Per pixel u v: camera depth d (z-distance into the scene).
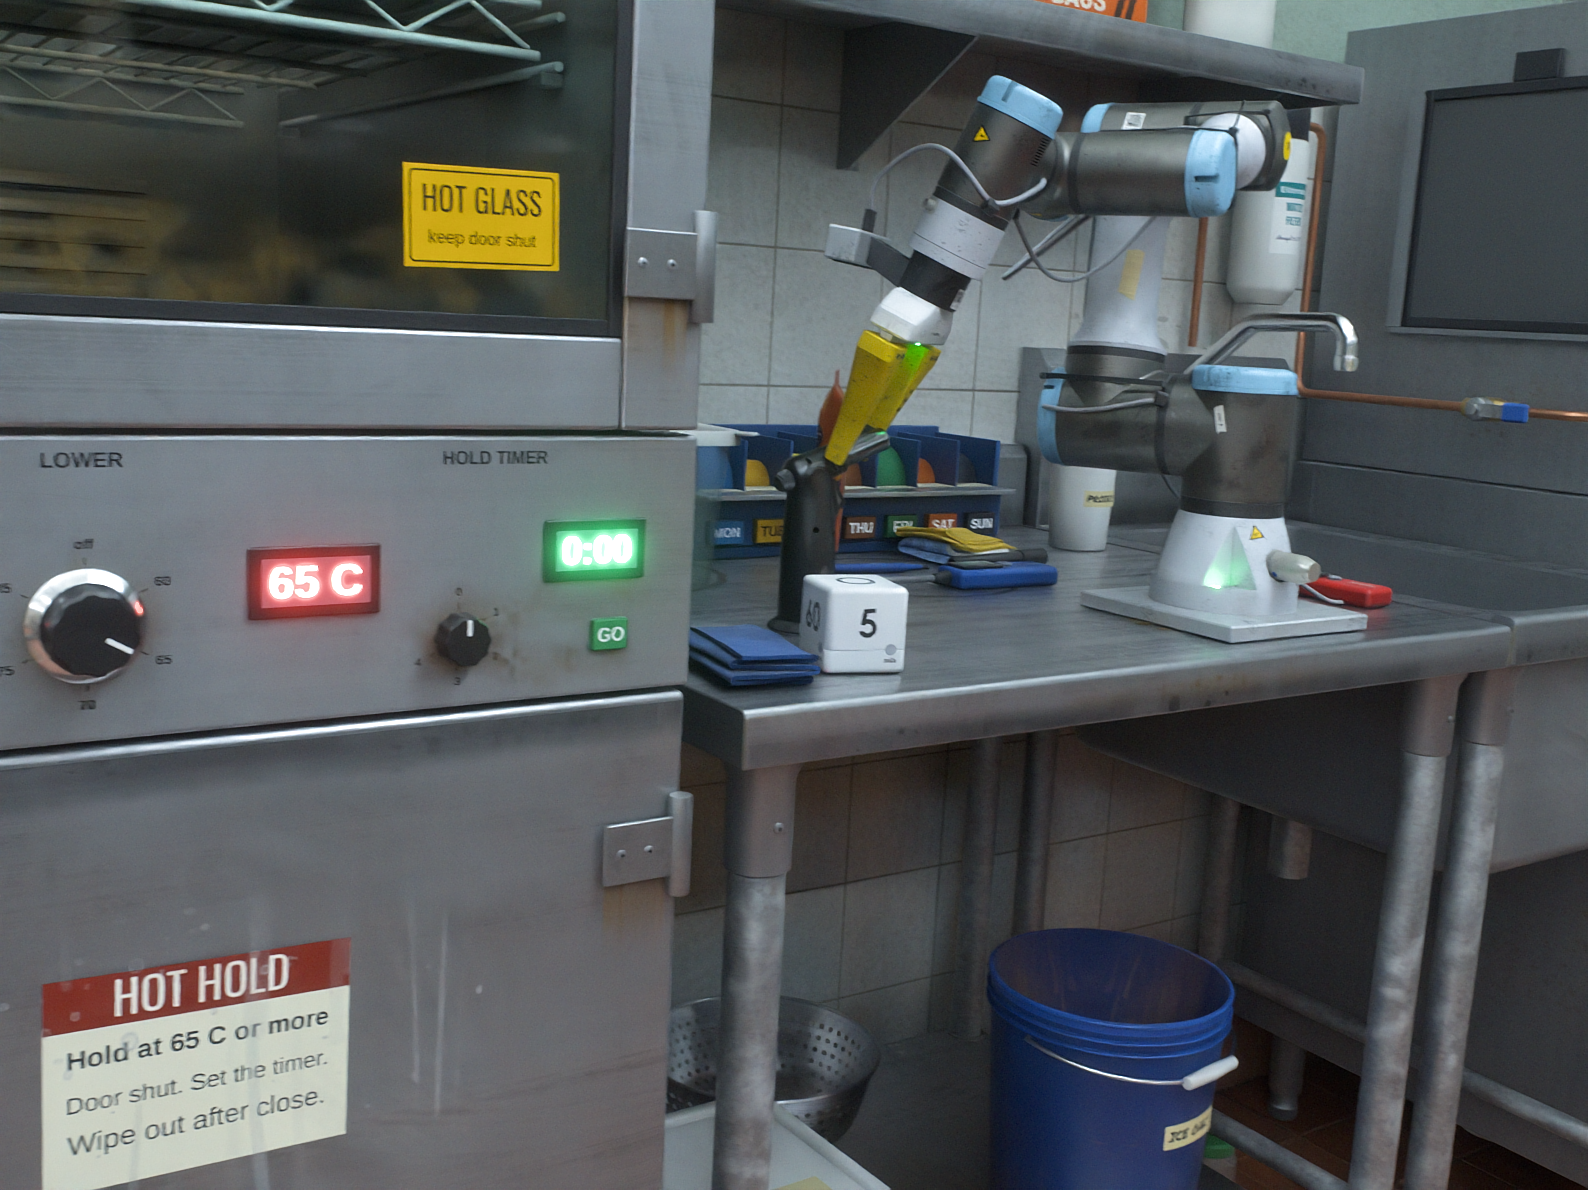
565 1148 0.949
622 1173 0.975
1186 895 2.383
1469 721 1.556
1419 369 2.129
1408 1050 1.555
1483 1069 2.083
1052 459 1.480
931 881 2.092
